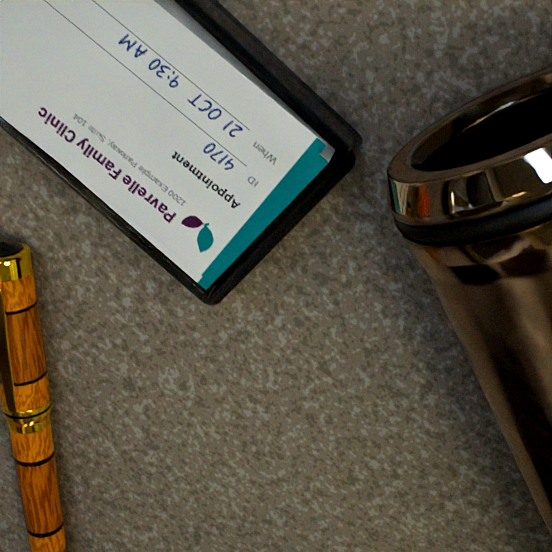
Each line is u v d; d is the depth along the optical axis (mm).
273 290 272
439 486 291
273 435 296
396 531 302
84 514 328
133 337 290
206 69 226
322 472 298
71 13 227
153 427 304
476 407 275
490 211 180
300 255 265
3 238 284
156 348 290
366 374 278
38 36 232
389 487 295
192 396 295
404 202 197
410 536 302
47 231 279
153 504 319
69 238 279
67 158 245
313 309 272
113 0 224
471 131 224
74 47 231
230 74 226
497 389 210
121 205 248
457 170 186
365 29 233
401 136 243
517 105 223
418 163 211
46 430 302
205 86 228
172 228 248
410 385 277
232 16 239
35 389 292
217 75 226
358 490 298
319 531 309
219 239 246
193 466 308
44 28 231
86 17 227
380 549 307
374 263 261
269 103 227
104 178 246
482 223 182
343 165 250
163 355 291
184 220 246
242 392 291
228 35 241
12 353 283
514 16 224
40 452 303
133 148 240
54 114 240
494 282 190
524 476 229
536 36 225
